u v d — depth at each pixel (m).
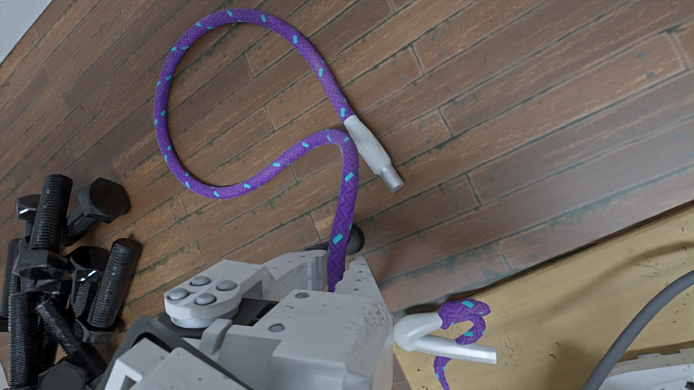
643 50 0.191
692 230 0.180
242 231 0.303
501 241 0.225
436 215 0.239
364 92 0.252
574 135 0.206
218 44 0.298
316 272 0.201
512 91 0.216
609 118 0.199
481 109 0.224
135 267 0.359
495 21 0.217
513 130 0.218
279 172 0.281
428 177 0.240
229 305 0.135
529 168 0.216
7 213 0.442
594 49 0.199
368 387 0.112
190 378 0.090
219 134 0.305
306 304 0.139
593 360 0.201
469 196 0.230
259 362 0.118
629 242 0.191
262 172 0.281
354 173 0.205
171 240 0.337
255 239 0.299
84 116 0.371
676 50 0.185
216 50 0.299
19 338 0.348
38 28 0.390
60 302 0.360
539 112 0.212
